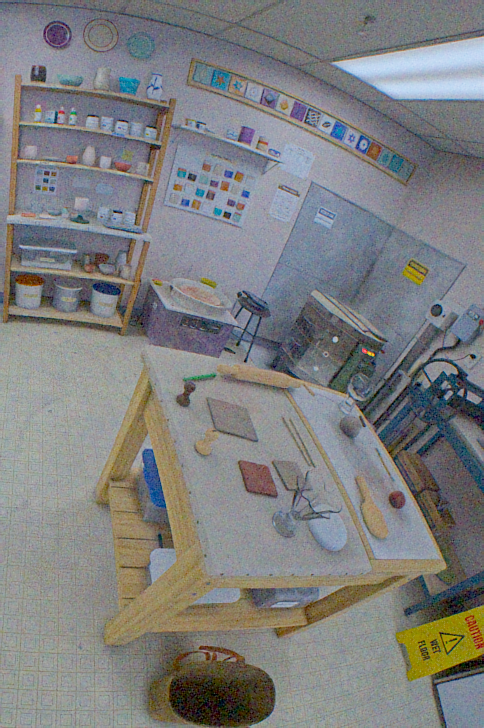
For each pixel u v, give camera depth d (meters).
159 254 2.324
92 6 0.897
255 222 1.905
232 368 0.961
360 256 1.786
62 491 1.715
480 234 0.849
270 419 0.884
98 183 1.935
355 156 1.204
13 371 2.255
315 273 2.066
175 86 1.249
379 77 0.617
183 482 0.778
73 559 1.512
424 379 1.541
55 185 1.988
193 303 2.074
